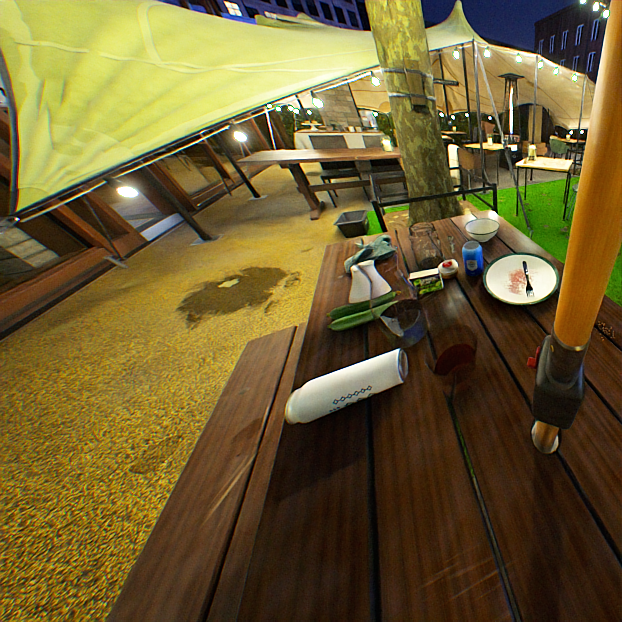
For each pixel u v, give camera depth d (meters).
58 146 1.006
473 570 0.254
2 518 0.673
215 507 0.458
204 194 2.819
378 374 0.385
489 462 0.333
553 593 0.244
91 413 0.905
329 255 0.784
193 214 2.539
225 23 1.873
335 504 0.291
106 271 1.648
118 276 1.604
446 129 8.459
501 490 0.309
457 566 0.255
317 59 1.906
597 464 0.337
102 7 1.353
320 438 0.349
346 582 0.244
